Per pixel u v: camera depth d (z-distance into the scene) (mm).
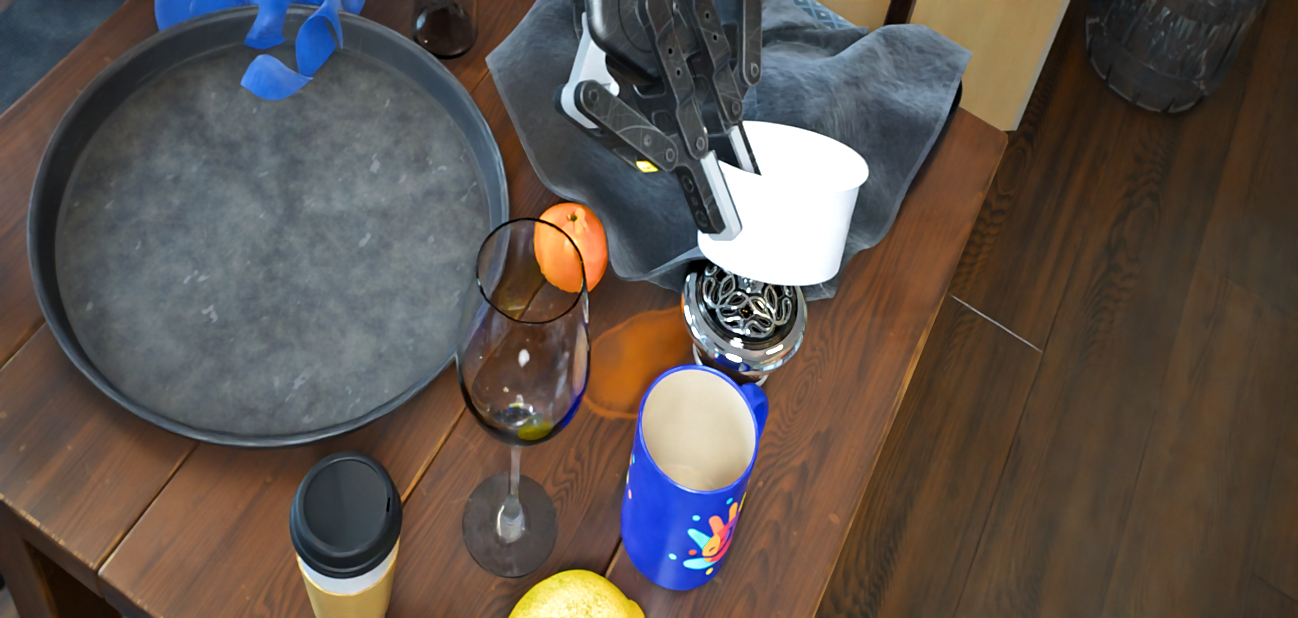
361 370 921
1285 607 1871
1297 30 2556
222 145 1004
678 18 596
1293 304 2179
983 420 1958
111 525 838
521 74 979
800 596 888
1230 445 2006
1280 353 2118
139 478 858
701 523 820
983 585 1811
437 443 906
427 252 983
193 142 1001
